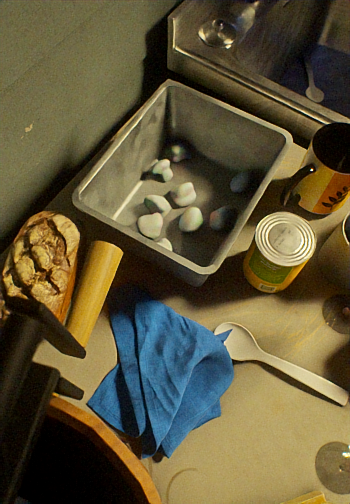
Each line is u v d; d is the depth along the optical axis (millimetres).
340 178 566
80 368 566
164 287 615
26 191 704
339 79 1117
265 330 590
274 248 529
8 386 217
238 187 667
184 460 522
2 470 226
